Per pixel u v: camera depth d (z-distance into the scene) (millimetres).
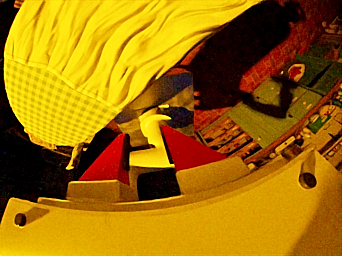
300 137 935
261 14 544
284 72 1072
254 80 1246
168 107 461
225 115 1575
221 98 1383
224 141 1519
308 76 1009
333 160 497
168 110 472
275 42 818
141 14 118
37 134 245
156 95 417
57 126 250
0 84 414
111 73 196
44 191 1014
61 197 1128
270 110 1031
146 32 149
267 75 1206
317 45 668
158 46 174
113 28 129
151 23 136
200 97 1318
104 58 170
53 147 500
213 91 1285
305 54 842
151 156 269
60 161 833
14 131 462
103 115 266
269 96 1094
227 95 1364
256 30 716
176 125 550
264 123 1032
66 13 74
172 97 437
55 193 1124
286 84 945
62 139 287
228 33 763
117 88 223
